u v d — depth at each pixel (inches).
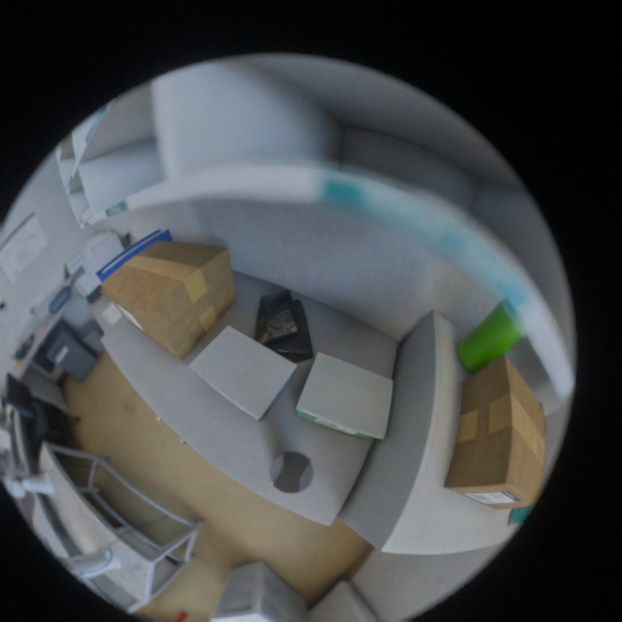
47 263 23.55
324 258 14.71
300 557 24.91
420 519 4.06
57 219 18.11
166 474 35.87
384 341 16.13
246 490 35.69
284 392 13.45
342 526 29.52
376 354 15.31
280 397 13.23
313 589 17.52
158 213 19.03
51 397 33.20
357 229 10.96
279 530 29.82
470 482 3.24
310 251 14.88
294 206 11.92
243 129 2.05
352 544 25.89
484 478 2.61
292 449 11.22
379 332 16.72
